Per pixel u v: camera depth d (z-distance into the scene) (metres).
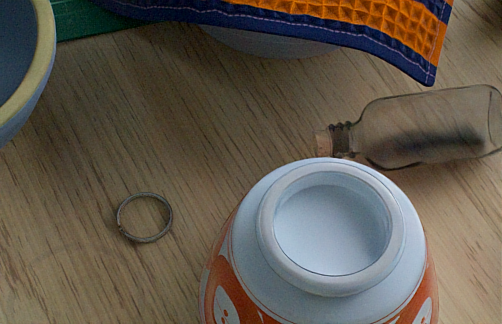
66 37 0.569
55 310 0.477
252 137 0.534
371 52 0.484
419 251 0.423
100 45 0.569
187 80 0.555
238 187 0.517
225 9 0.486
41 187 0.515
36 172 0.521
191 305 0.479
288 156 0.528
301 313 0.406
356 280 0.401
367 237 0.424
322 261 0.417
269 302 0.410
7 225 0.503
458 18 0.583
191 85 0.553
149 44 0.569
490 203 0.513
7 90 0.525
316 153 0.507
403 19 0.498
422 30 0.506
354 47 0.482
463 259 0.494
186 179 0.519
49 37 0.483
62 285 0.485
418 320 0.433
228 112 0.543
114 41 0.570
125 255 0.494
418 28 0.504
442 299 0.482
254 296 0.415
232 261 0.426
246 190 0.516
